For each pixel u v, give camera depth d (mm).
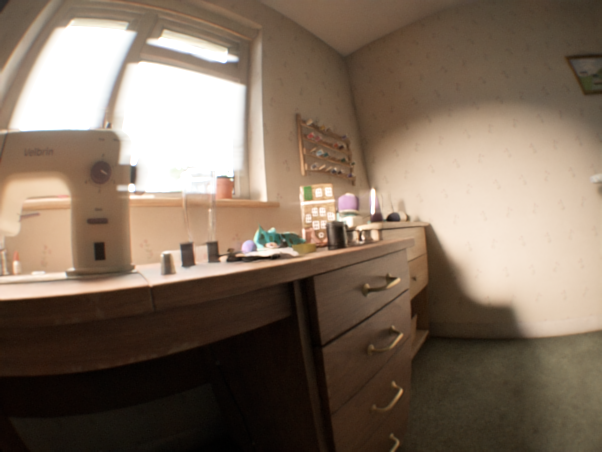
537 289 907
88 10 315
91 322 119
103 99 543
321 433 286
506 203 1046
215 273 187
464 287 1239
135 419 416
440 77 1221
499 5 736
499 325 1056
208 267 268
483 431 455
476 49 993
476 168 1157
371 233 533
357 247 391
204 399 631
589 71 436
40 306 66
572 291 734
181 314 188
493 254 1113
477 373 811
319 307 298
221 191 854
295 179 1123
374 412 384
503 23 782
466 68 1081
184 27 787
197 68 872
